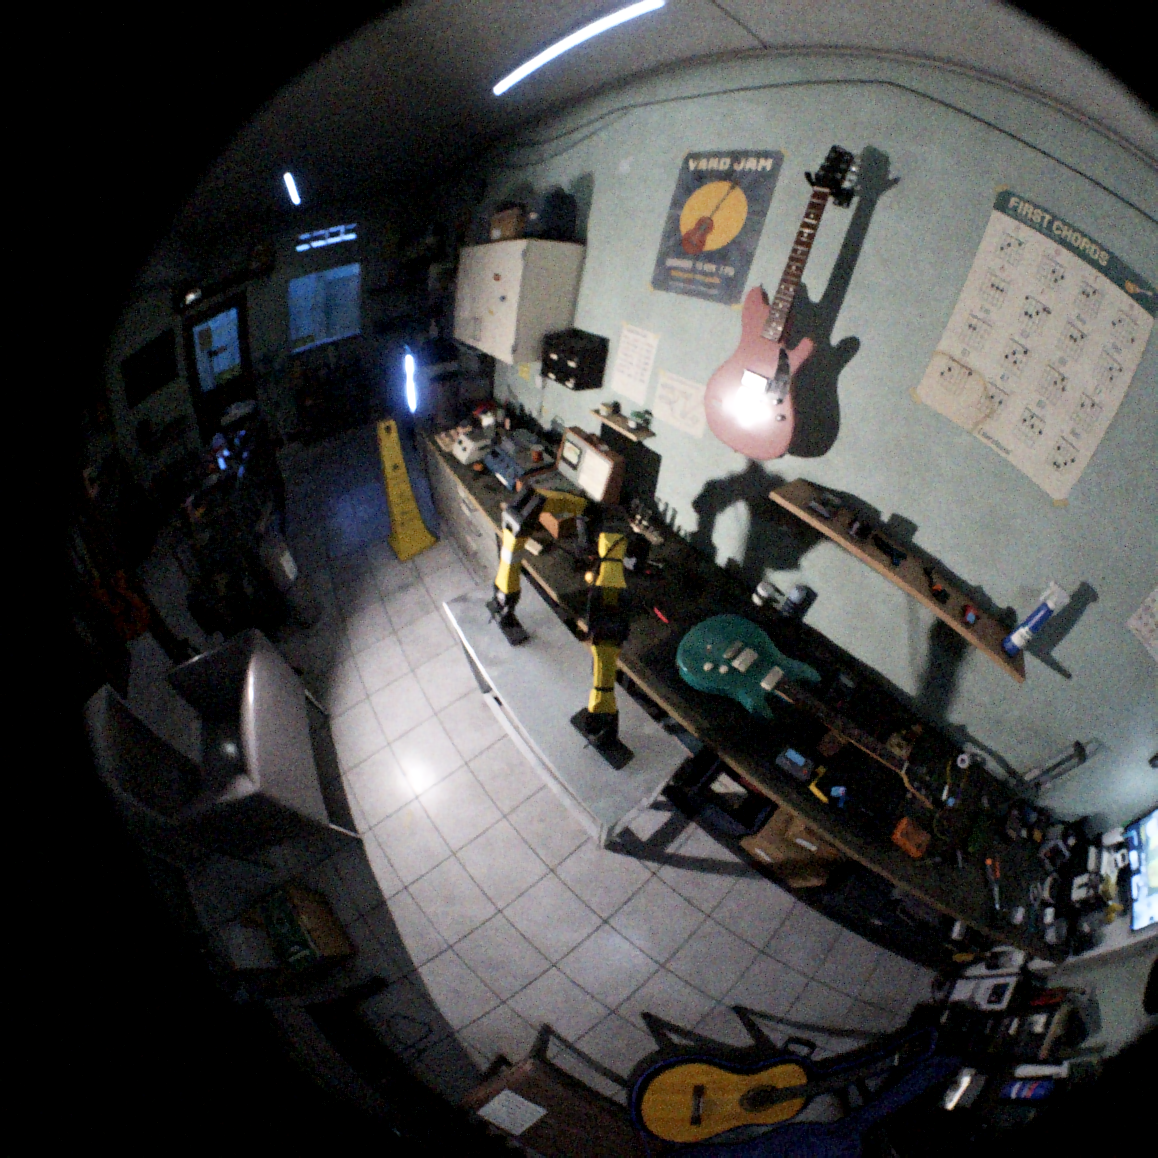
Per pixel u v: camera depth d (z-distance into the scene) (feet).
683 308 3.636
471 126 2.653
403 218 6.357
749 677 3.498
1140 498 1.555
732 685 3.388
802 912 3.841
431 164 3.991
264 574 3.206
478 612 3.595
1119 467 1.636
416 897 2.572
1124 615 1.906
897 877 2.378
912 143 1.370
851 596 3.910
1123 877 1.685
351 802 3.028
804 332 3.012
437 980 1.776
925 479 2.923
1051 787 2.801
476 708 4.977
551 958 2.678
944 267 1.951
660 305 3.786
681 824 4.633
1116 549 1.854
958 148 1.160
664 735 3.249
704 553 5.059
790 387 2.957
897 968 3.023
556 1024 1.907
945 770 3.347
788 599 4.232
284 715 2.257
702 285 3.358
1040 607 2.264
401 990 1.362
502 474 4.964
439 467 5.925
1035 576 2.507
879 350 2.679
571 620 5.445
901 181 1.689
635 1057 1.739
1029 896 2.032
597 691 2.662
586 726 2.784
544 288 3.994
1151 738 1.709
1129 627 1.878
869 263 2.320
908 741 3.563
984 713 3.270
